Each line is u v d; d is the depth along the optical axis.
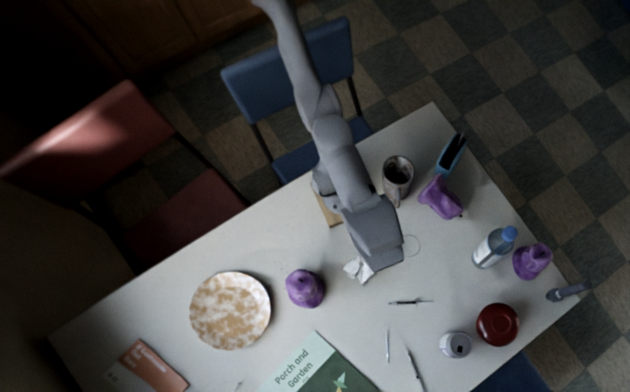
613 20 2.029
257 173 1.585
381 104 1.722
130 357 0.756
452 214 0.865
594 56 1.972
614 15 2.036
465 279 0.909
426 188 0.828
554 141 1.858
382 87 1.733
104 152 0.814
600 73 1.964
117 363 0.750
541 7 1.953
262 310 0.809
